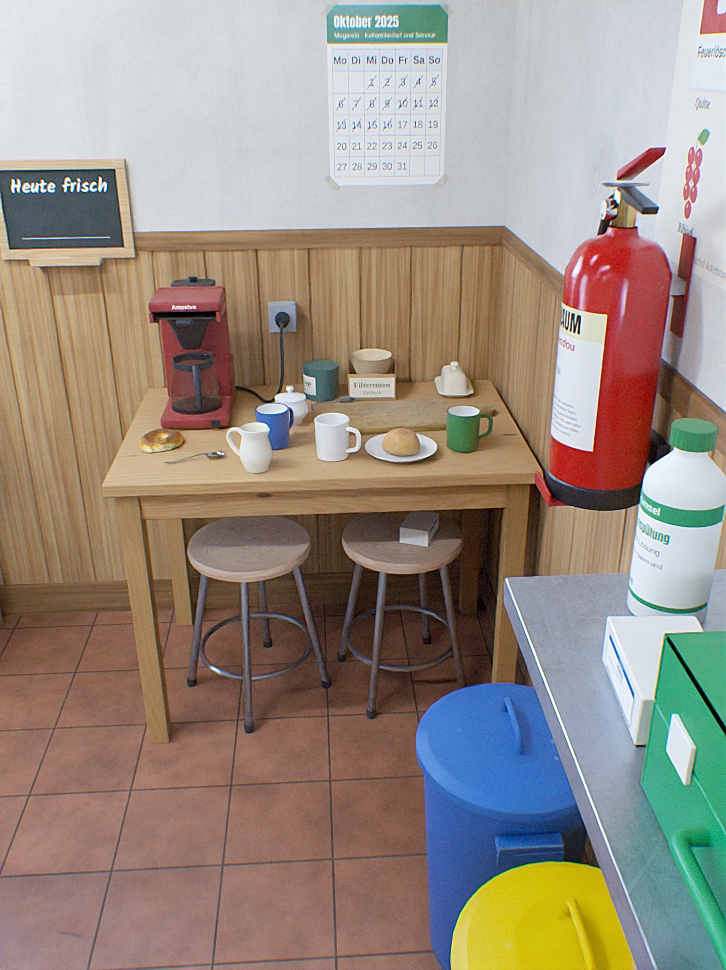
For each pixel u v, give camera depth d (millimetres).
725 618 843
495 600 2735
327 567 2879
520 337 2312
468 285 2524
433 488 2086
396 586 2918
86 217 2378
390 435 2098
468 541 2756
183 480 2006
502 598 2208
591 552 1762
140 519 2059
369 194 2405
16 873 1963
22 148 2305
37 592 2847
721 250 1159
